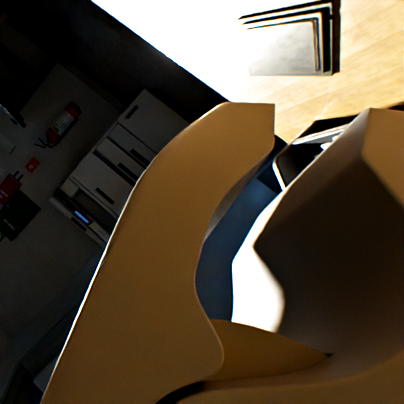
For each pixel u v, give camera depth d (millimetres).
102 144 1650
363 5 88
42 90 2338
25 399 1447
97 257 2179
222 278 1278
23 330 2476
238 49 136
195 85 1316
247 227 1238
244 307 93
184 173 58
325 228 58
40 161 2393
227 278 1272
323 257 58
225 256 1270
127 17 177
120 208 1653
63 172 2348
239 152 59
